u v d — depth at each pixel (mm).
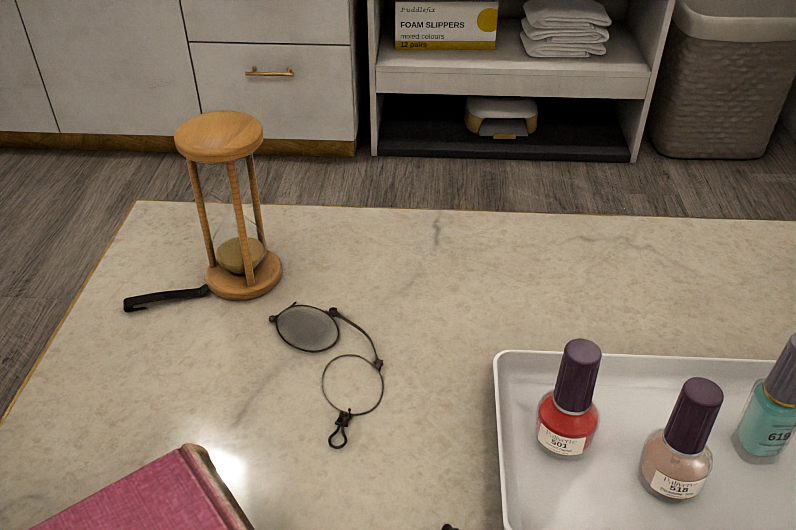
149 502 354
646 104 2018
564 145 2166
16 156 2179
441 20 2020
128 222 589
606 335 486
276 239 571
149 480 364
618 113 2292
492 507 385
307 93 1982
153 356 472
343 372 461
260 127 460
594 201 1985
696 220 590
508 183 2057
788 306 508
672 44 2049
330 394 446
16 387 1464
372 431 424
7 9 1879
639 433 418
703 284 527
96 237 1860
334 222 588
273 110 2022
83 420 431
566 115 2315
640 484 391
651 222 588
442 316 501
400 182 2062
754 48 1925
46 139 2194
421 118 2301
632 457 405
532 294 519
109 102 2036
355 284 528
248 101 2008
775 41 1907
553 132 2228
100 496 357
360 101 2186
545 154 2138
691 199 1992
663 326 493
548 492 388
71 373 460
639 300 514
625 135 2199
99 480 398
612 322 496
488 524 377
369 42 1949
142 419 431
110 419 431
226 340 483
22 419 432
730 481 393
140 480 364
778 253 556
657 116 2168
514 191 2025
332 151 2163
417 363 466
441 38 2053
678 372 445
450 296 517
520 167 2125
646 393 441
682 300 514
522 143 2176
